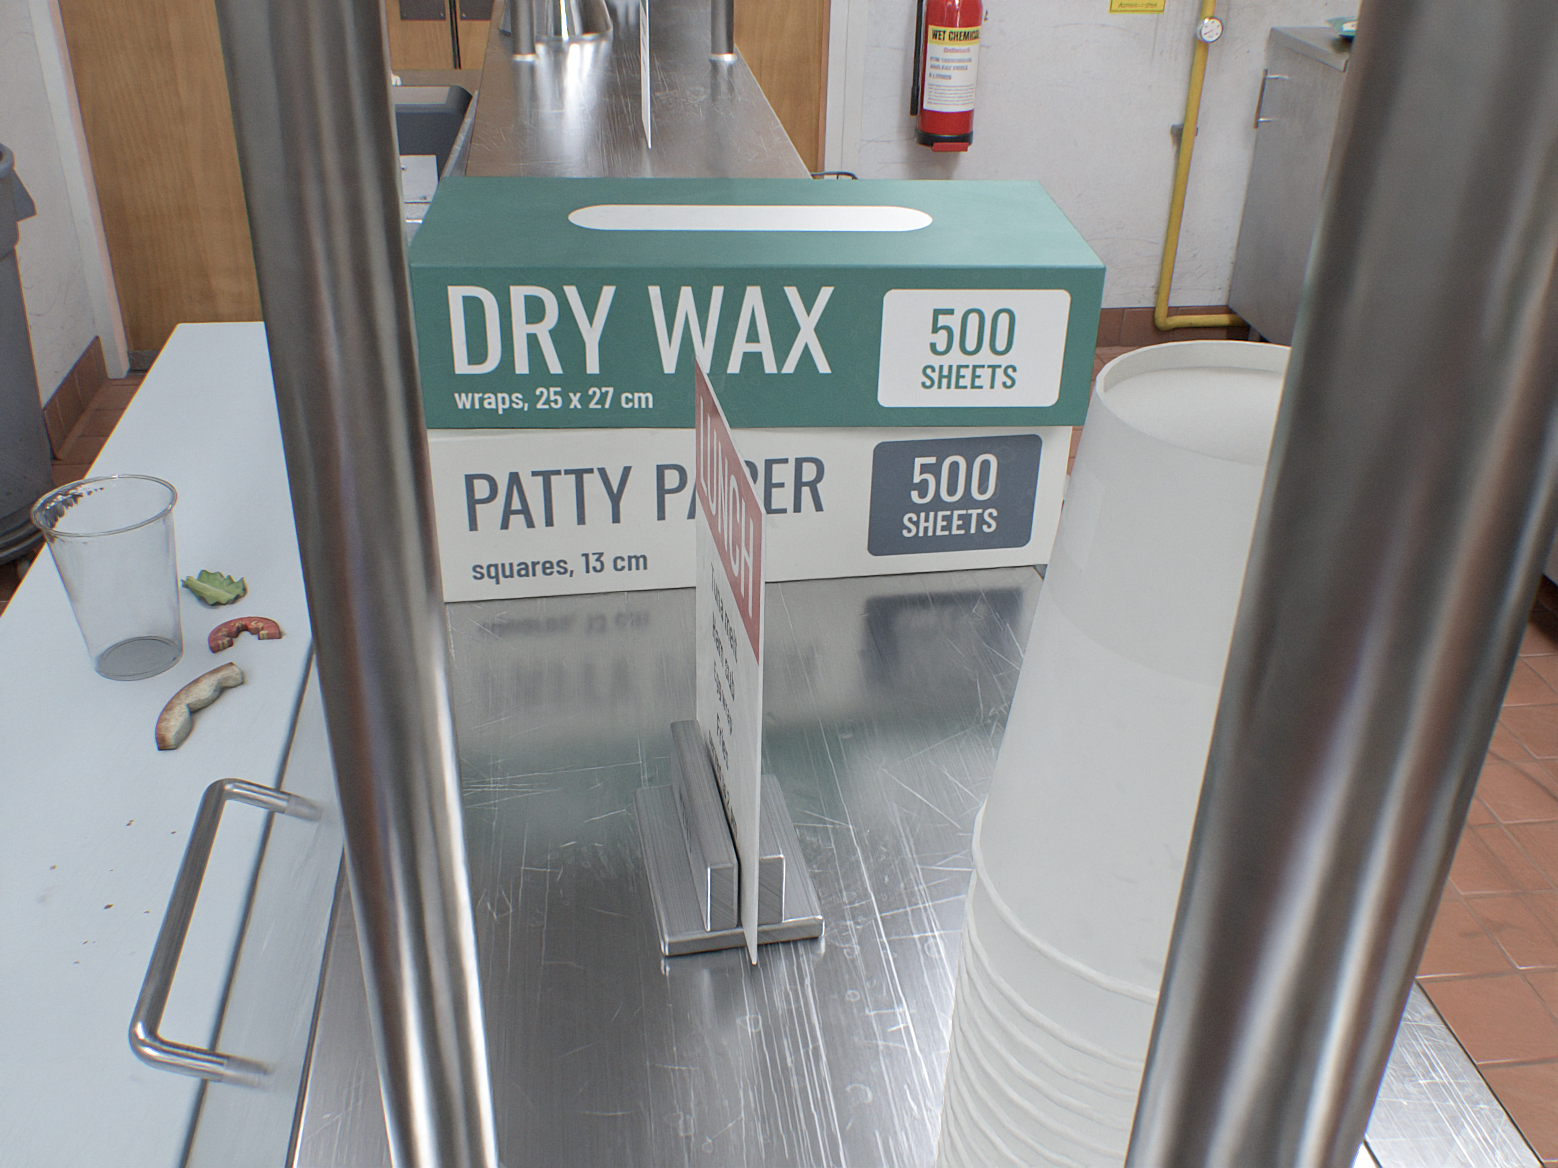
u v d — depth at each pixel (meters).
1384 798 0.140
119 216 3.843
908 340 0.592
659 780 0.527
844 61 3.852
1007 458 0.639
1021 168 4.064
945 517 0.648
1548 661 2.944
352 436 0.258
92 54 3.648
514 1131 0.395
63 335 3.689
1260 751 0.145
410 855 0.303
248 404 1.525
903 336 0.591
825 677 0.586
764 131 1.363
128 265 3.906
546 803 0.515
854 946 0.458
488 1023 0.428
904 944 0.459
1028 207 0.650
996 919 0.315
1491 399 0.120
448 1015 0.328
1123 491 0.260
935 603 0.638
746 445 0.615
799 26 3.829
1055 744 0.286
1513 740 2.711
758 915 0.450
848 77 3.874
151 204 3.838
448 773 0.302
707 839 0.447
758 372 0.595
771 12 3.804
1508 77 0.109
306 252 0.241
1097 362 4.282
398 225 0.249
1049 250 0.598
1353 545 0.130
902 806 0.518
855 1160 0.390
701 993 0.440
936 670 0.593
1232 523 0.249
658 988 0.441
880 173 4.021
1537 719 2.769
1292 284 3.898
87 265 3.859
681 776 0.479
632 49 1.685
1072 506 0.278
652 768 0.533
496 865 0.486
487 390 0.592
